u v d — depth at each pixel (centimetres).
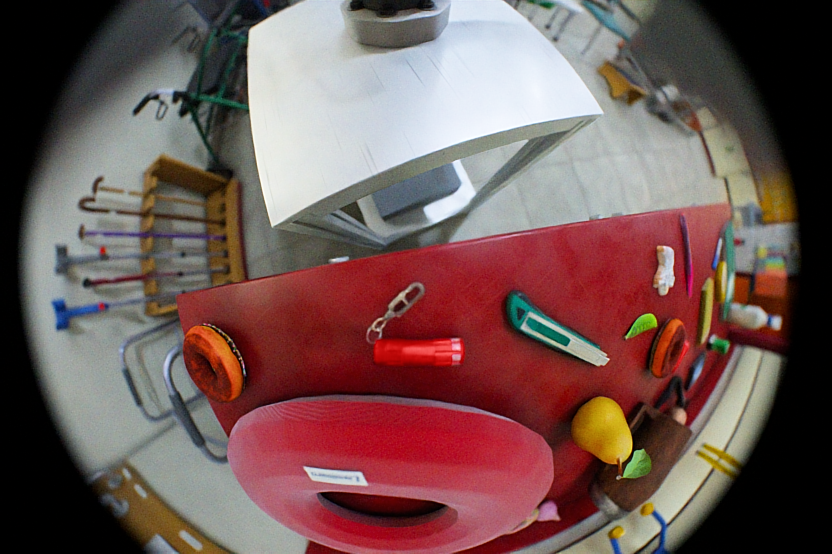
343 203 24.4
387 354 15.1
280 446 10.9
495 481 10.3
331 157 20.2
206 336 14.4
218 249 95.7
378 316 17.1
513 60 19.7
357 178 20.2
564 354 17.0
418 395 17.2
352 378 17.2
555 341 15.8
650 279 16.7
